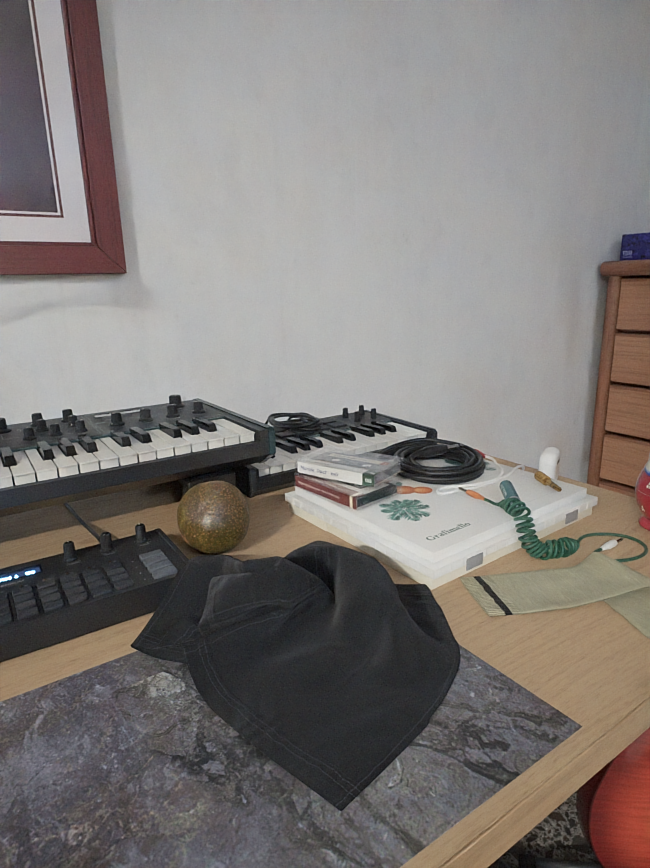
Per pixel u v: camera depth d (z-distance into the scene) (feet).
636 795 2.637
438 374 4.341
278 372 3.539
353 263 3.687
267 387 3.517
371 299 3.830
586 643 1.378
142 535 1.766
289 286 3.457
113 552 1.713
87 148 2.629
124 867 0.873
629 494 5.353
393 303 3.946
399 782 1.008
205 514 1.733
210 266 3.151
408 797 0.978
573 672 1.279
